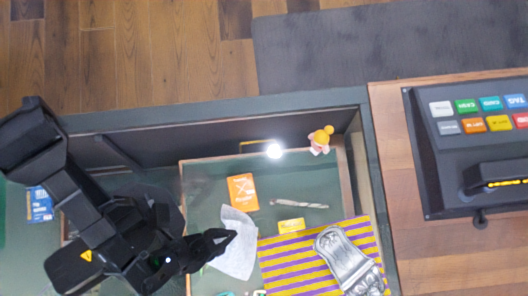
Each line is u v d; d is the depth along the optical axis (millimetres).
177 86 2151
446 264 1052
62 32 2207
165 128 1189
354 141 1352
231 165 1348
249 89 2151
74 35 2204
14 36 2200
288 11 2243
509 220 1076
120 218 910
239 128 1257
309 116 1222
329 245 965
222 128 1241
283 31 2212
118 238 766
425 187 1085
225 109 1139
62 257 993
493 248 1061
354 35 2212
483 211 1051
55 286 980
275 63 2175
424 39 2210
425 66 2179
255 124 1238
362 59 2184
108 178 1575
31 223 1303
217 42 2203
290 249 1055
